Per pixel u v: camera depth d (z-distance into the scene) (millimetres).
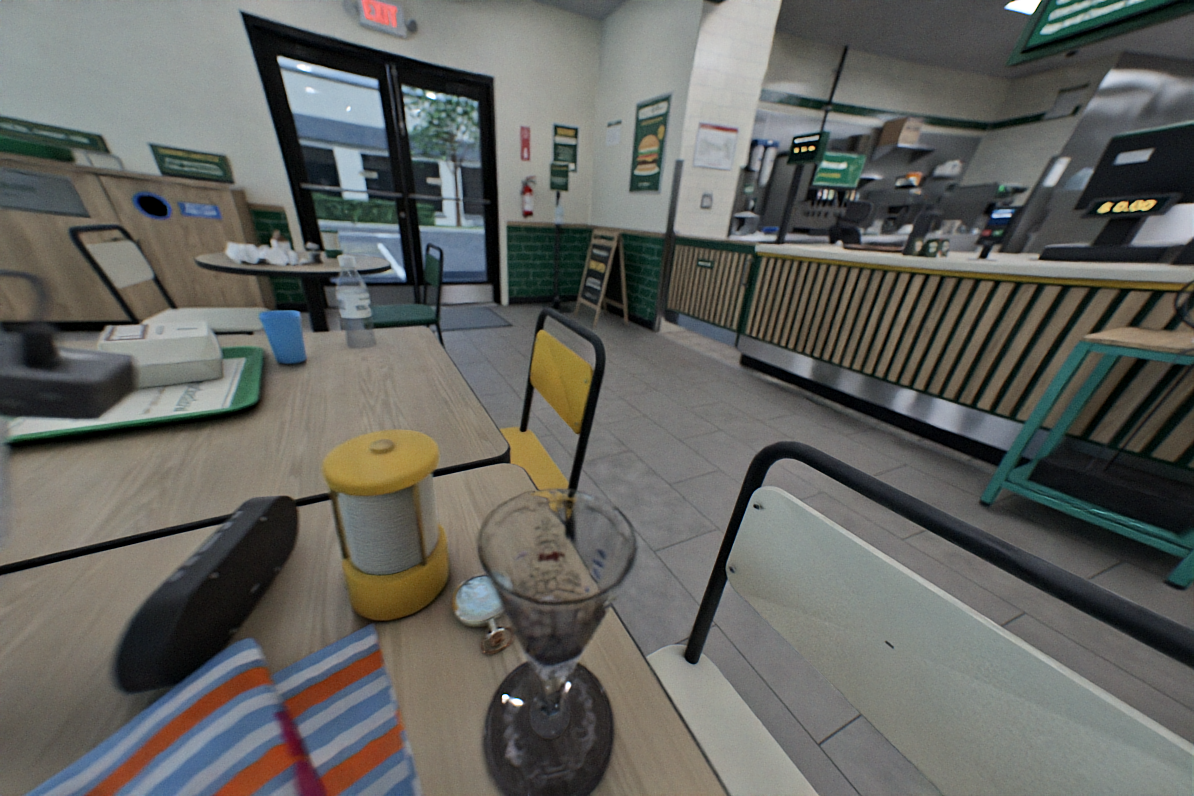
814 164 4671
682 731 301
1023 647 354
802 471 2000
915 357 2305
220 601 334
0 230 2903
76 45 3148
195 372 772
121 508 485
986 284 2042
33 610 380
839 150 4782
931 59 5397
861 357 2537
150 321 2053
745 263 3119
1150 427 1754
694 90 3447
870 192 5838
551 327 4191
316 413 700
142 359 728
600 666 337
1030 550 1625
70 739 300
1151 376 1734
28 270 2997
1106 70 5777
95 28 3152
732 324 3363
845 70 5062
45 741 300
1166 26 5190
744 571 558
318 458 581
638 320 4441
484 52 4027
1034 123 6216
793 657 1159
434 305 4774
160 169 3440
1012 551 354
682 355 3566
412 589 360
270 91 3556
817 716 1037
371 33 3659
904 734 424
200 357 766
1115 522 1598
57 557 431
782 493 512
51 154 2994
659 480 1867
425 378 861
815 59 4829
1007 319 2000
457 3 3829
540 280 5084
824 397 2836
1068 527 1767
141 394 725
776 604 527
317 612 371
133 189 3022
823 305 2693
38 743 300
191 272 3276
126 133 3335
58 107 3201
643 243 4187
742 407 2640
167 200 3096
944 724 403
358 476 313
